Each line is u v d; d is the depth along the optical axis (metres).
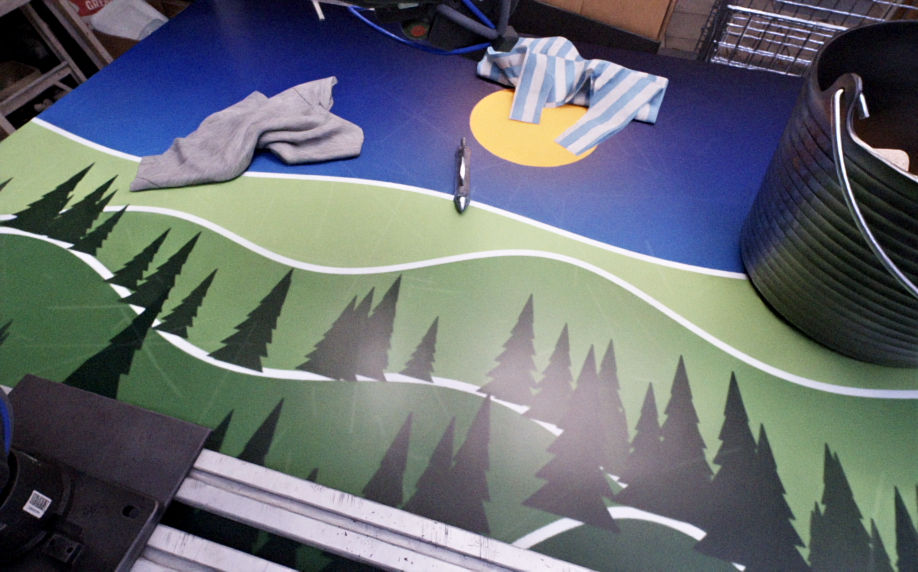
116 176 0.662
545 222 0.627
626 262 0.589
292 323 0.526
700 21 2.569
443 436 0.455
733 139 0.743
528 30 1.443
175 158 0.678
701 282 0.573
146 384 0.480
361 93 0.796
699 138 0.743
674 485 0.433
